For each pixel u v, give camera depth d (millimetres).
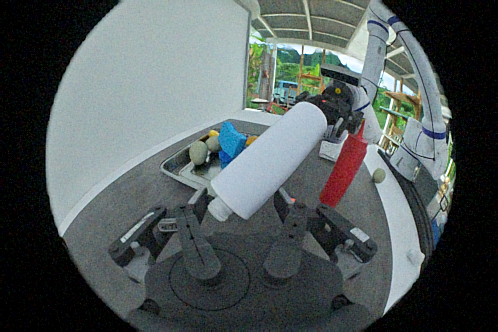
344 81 172
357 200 263
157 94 392
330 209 76
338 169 211
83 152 150
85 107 118
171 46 326
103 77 141
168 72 389
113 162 288
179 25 281
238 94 947
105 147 244
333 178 226
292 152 111
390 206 220
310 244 182
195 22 332
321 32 1587
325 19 1041
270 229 214
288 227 56
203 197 108
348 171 193
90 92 116
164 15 181
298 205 83
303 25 1557
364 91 232
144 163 350
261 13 1379
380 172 293
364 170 388
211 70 606
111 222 146
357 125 152
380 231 165
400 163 326
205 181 312
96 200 167
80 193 132
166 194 259
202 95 630
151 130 428
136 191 245
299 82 2729
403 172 295
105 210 161
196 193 104
